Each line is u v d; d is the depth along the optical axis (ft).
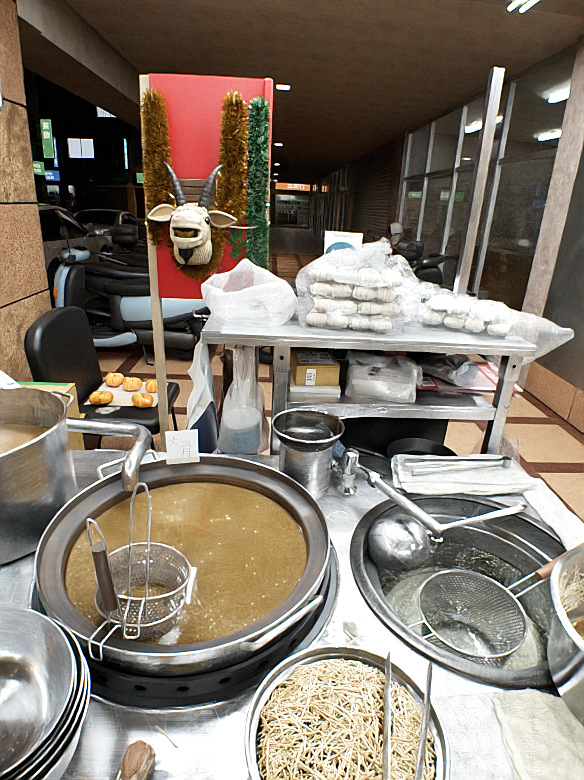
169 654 1.995
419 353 5.395
